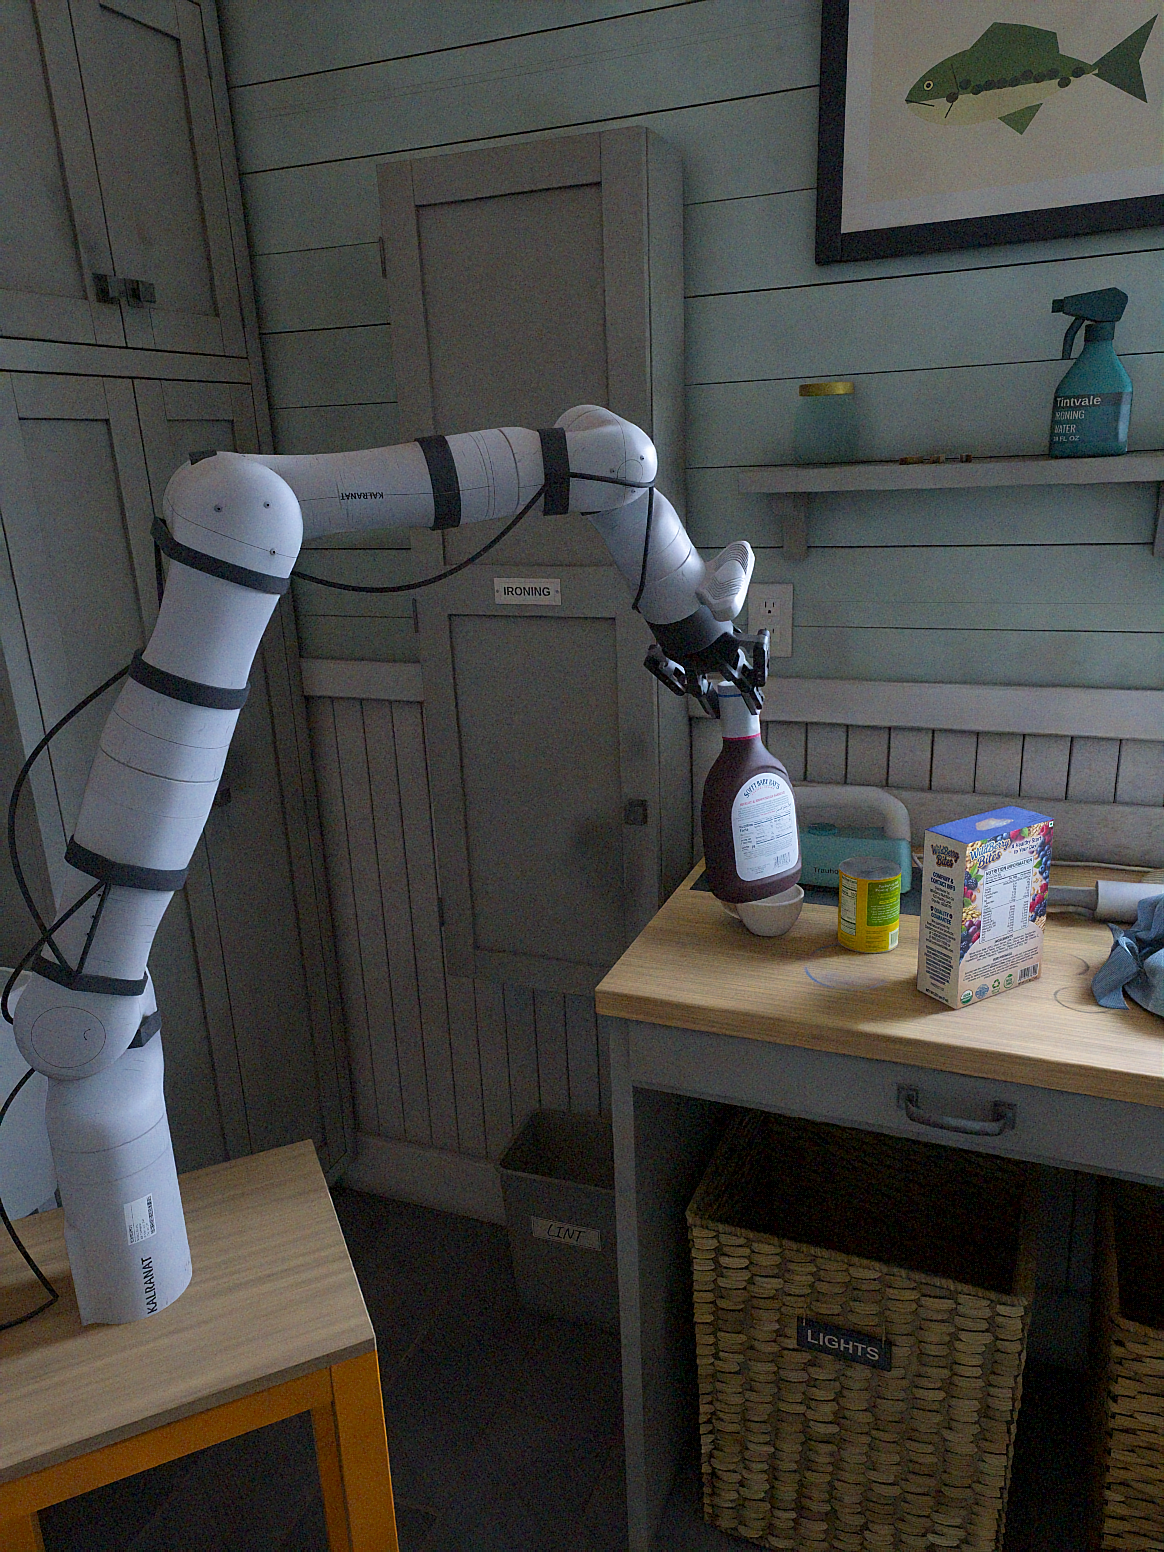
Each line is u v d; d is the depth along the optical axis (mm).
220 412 1858
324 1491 1311
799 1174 1891
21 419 1519
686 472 1747
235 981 2001
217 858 1931
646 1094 1466
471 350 1627
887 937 1407
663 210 1542
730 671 1118
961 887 1225
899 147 1498
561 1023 2149
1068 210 1446
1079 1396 1887
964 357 1557
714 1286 1534
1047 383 1529
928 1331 1416
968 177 1479
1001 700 1652
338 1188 2478
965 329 1547
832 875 1594
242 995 2023
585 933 1849
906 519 1646
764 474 1576
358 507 895
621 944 1829
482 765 1828
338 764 2167
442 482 878
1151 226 1422
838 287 1591
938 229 1505
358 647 2069
